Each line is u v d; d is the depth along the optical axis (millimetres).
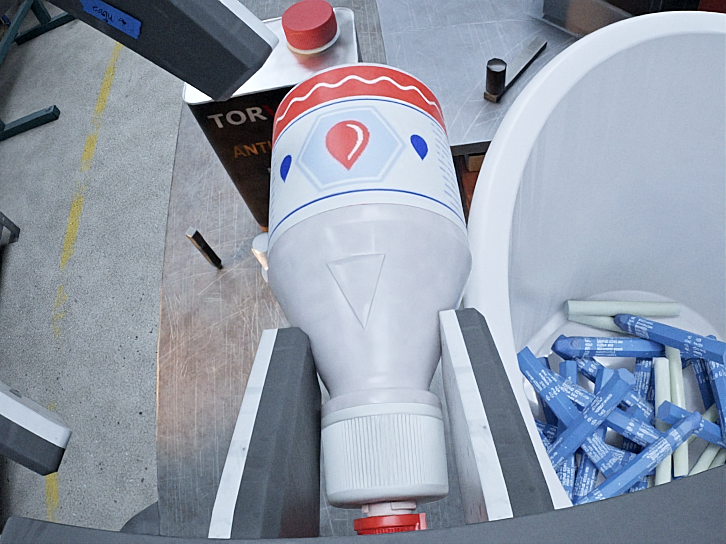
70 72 1997
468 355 95
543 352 408
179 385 440
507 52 390
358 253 109
